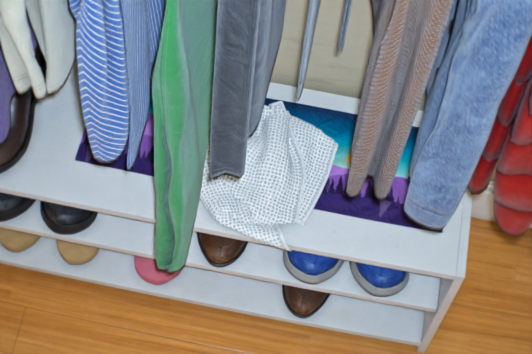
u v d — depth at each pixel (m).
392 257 1.761
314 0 1.096
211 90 1.531
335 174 1.840
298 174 1.814
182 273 2.067
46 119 1.866
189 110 1.257
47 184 1.796
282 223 1.771
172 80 1.161
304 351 2.044
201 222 1.775
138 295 2.086
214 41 1.446
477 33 0.950
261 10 1.131
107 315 2.059
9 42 1.123
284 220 1.770
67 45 1.247
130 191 1.798
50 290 2.079
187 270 2.071
